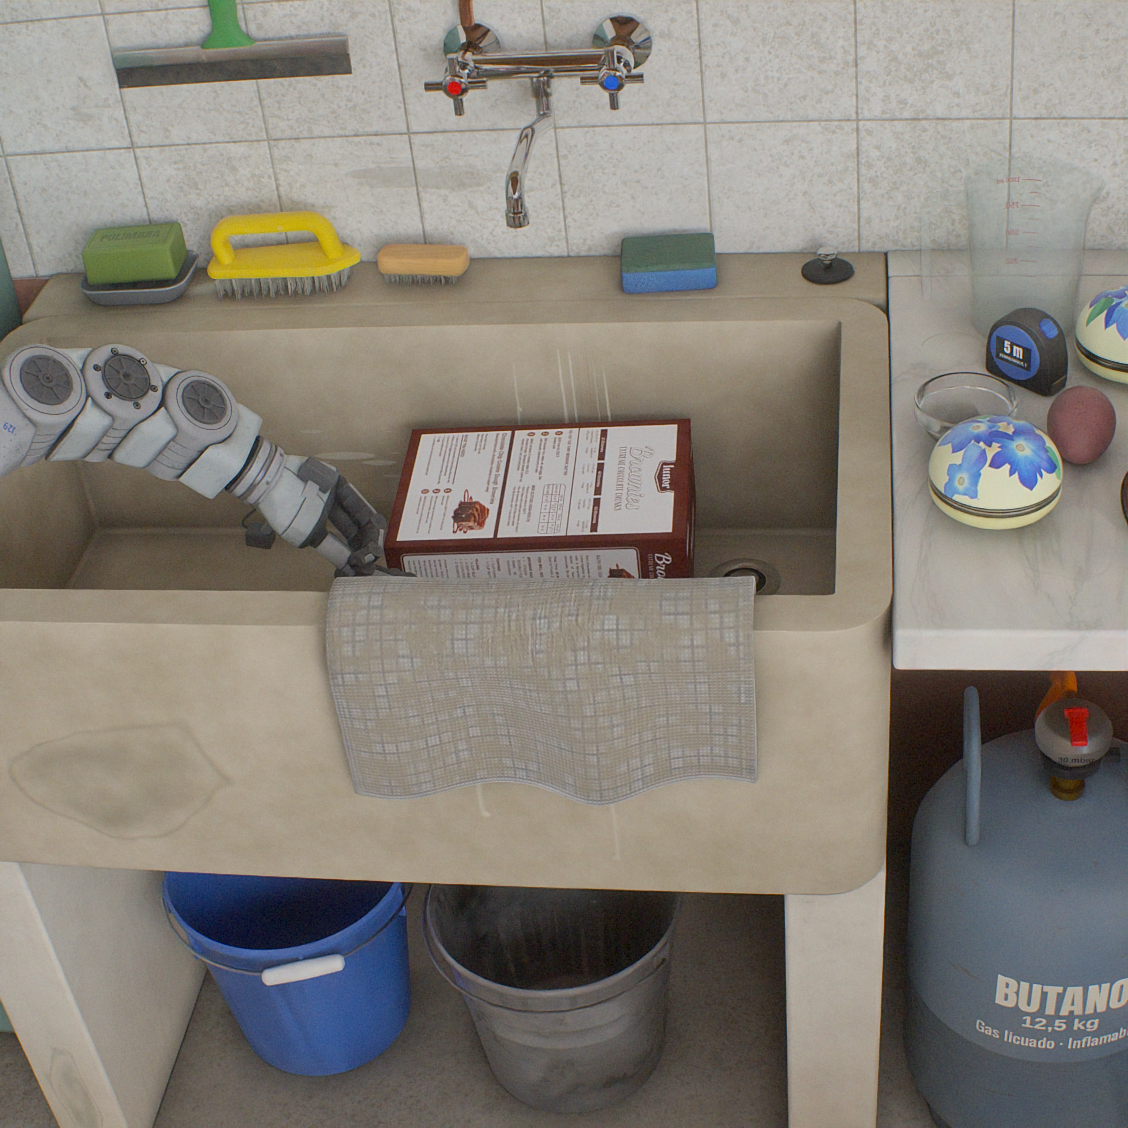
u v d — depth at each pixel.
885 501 1.543
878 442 1.613
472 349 1.867
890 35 1.752
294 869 1.672
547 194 1.911
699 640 1.423
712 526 1.960
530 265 1.937
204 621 1.506
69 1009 1.910
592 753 1.483
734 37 1.777
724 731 1.481
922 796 2.356
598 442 1.833
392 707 1.494
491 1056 2.072
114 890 2.014
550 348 1.854
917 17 1.737
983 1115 1.890
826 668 1.440
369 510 1.702
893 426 1.633
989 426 1.484
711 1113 2.052
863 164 1.840
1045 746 1.713
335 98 1.876
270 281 1.930
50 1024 1.932
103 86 1.901
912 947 1.889
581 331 1.836
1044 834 1.744
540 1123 2.065
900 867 2.368
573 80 1.829
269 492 1.650
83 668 1.554
